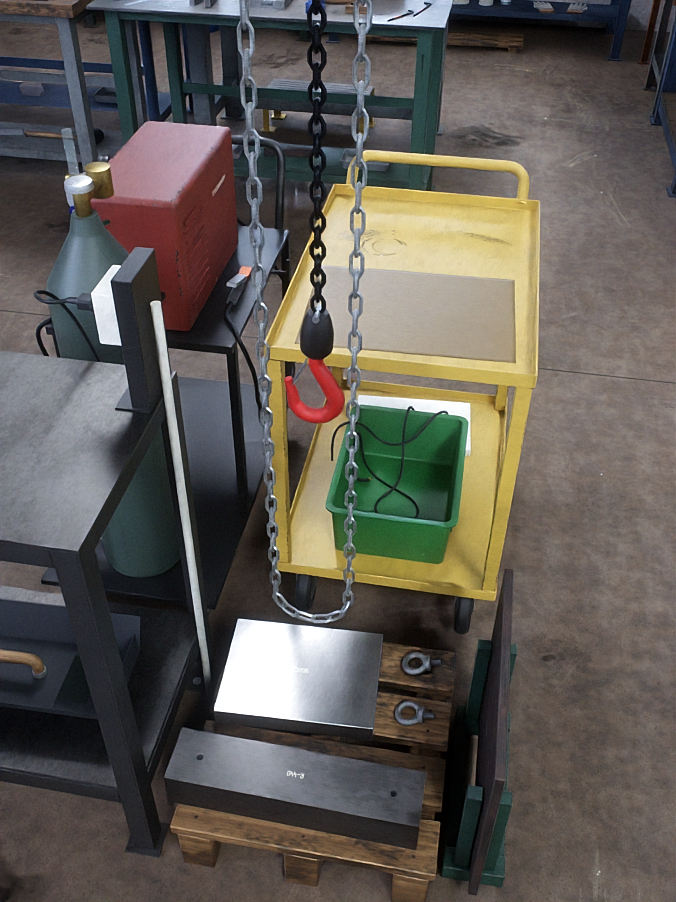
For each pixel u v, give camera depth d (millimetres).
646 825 1692
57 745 1588
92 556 1178
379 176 3549
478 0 5588
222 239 2001
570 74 5022
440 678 1786
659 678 1945
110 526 1893
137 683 1688
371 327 1679
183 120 3815
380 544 1961
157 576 1992
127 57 3161
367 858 1509
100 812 1703
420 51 2942
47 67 3970
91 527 1163
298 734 1833
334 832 1536
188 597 1790
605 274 3296
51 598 1844
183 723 1851
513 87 4849
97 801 1720
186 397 2496
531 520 2313
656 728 1851
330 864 1631
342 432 2326
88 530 1158
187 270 1785
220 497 2188
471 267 1858
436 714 1723
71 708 1642
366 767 1549
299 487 2136
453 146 4213
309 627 1830
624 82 4926
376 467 2217
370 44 5419
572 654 1991
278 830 1545
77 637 1251
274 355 1594
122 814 1700
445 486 2166
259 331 1037
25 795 1728
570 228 3577
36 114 4486
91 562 1177
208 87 3724
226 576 2001
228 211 2021
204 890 1594
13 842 1657
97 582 1206
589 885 1606
